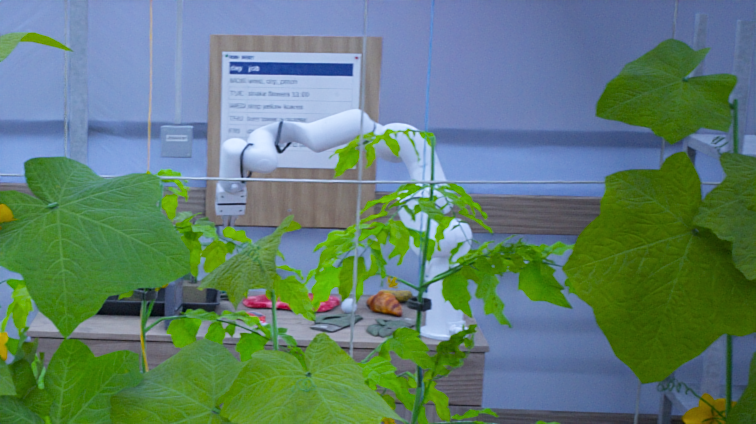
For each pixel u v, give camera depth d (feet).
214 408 3.616
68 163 3.614
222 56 14.313
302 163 14.452
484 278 6.277
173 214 6.692
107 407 3.680
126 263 3.397
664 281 3.302
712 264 3.281
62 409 3.604
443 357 6.195
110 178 3.629
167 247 3.418
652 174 3.353
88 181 3.597
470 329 6.080
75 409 3.624
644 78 3.391
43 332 13.020
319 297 6.811
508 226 14.434
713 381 12.980
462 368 12.728
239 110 14.402
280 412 3.408
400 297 14.105
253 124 14.418
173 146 14.514
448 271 6.116
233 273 3.619
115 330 13.051
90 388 3.653
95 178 3.632
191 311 6.282
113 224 3.443
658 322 3.313
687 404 13.689
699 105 3.322
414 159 12.842
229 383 3.669
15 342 6.671
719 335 3.287
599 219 3.396
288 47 14.232
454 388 12.773
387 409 3.460
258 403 3.467
